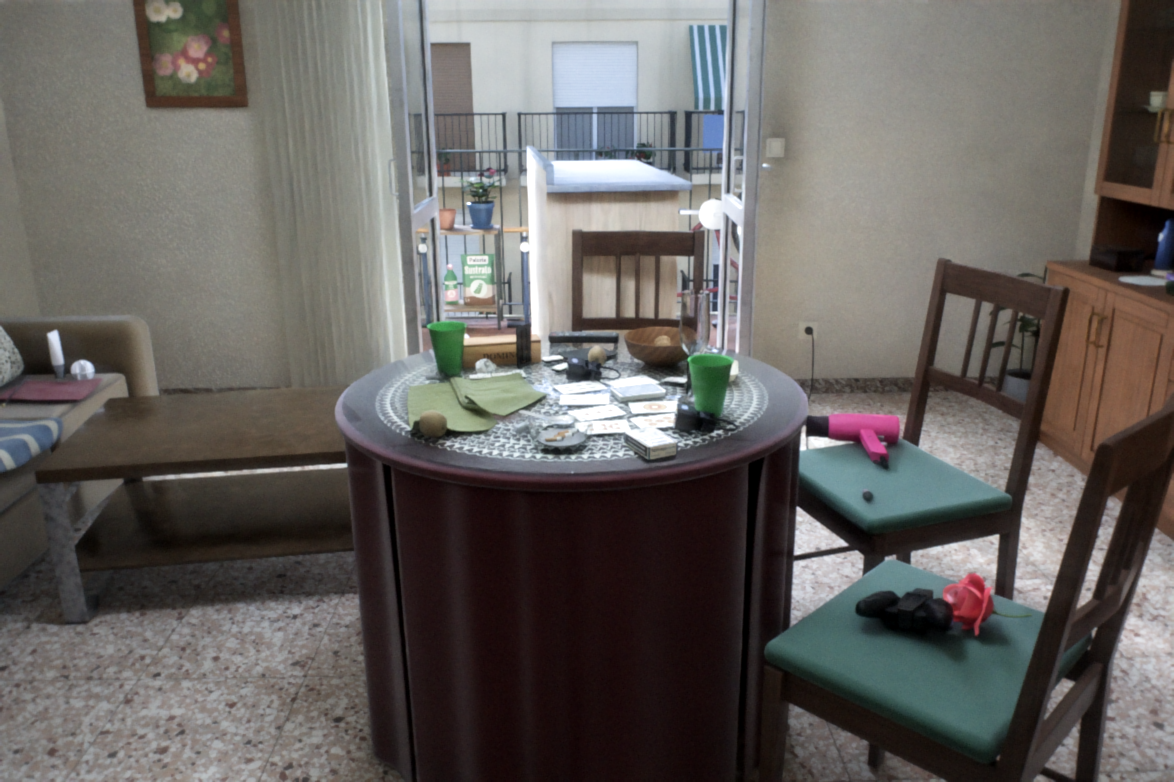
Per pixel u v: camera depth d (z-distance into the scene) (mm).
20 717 2091
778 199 4053
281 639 2395
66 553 2399
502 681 1641
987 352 2197
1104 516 3045
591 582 1570
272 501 2820
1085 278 3236
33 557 2611
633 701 1631
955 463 3493
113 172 3949
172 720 2082
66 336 3175
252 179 3973
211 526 2658
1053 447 3592
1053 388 3493
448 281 5565
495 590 1587
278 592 2623
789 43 3860
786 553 1872
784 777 1897
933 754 1358
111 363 3206
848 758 1949
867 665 1465
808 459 2291
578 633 1613
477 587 1580
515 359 2093
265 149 3937
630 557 1545
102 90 3848
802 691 1507
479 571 1571
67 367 3206
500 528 1555
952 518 2030
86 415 2926
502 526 1554
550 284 2935
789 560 1881
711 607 1660
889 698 1387
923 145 3998
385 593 1788
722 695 1733
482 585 1579
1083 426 3286
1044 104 3957
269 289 4117
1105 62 3881
